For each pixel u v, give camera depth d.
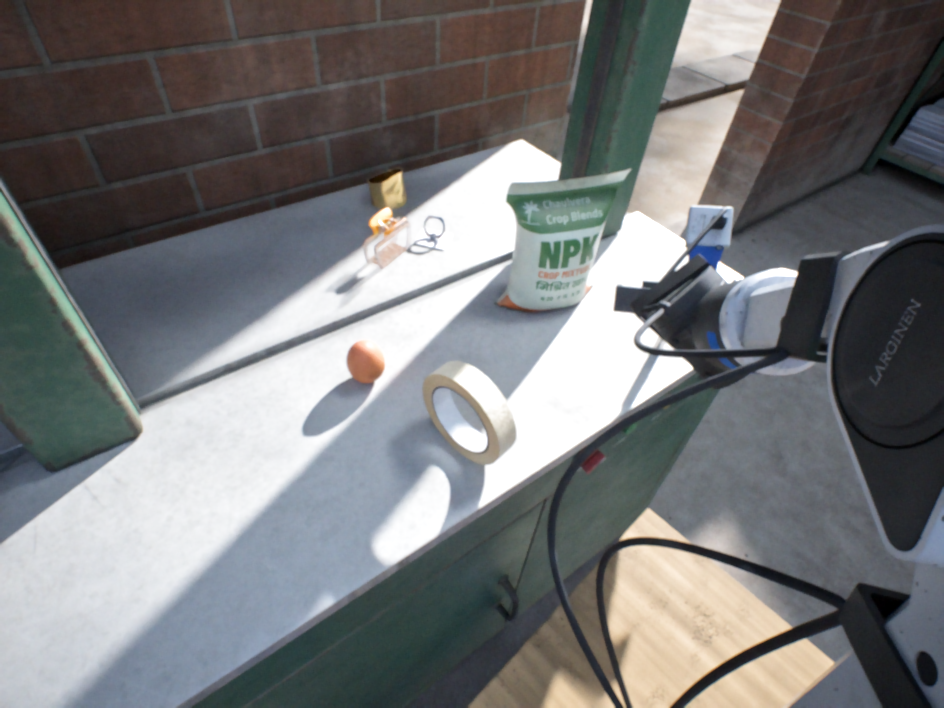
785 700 0.423
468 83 1.079
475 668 1.133
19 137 0.709
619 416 0.623
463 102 1.100
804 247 2.363
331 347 0.671
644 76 0.688
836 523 1.425
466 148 1.179
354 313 0.719
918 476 0.125
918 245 0.137
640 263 0.839
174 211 0.888
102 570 0.466
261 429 0.579
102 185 0.802
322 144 0.972
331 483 0.539
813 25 1.826
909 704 0.138
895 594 0.164
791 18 1.871
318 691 0.642
